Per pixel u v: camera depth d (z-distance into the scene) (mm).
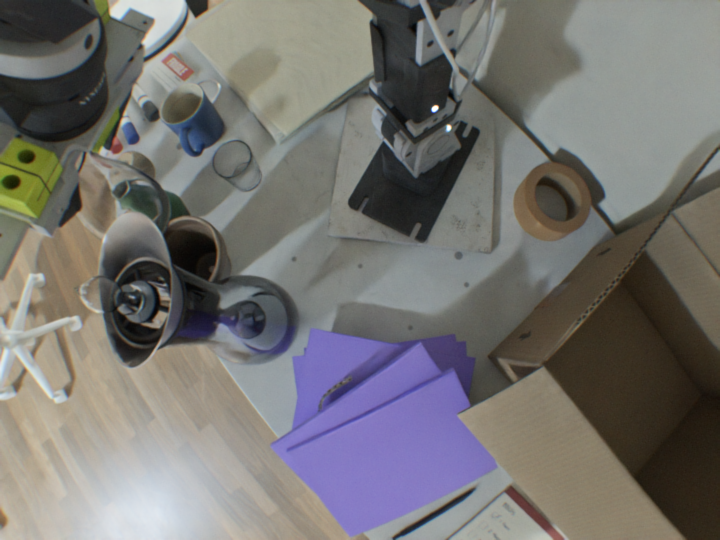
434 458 448
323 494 437
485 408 375
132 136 587
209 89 619
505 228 549
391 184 548
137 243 231
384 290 542
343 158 569
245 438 1221
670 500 384
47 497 1198
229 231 569
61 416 1255
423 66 264
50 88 118
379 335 532
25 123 135
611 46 337
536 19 397
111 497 1191
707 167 330
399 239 544
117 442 1230
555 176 521
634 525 310
